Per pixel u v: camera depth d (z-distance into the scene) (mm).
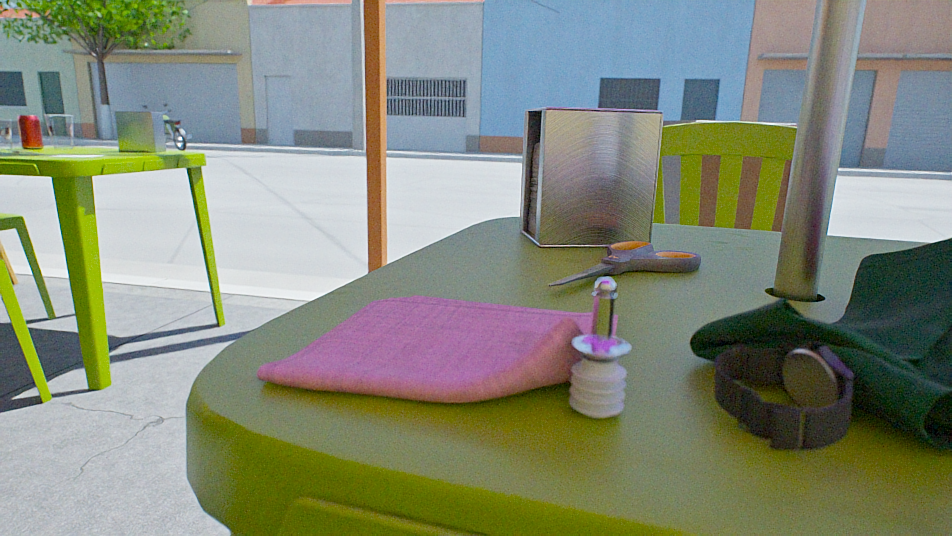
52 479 1398
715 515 196
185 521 1266
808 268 461
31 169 1701
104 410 1734
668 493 208
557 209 623
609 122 608
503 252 603
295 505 221
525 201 704
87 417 1691
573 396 261
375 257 2646
